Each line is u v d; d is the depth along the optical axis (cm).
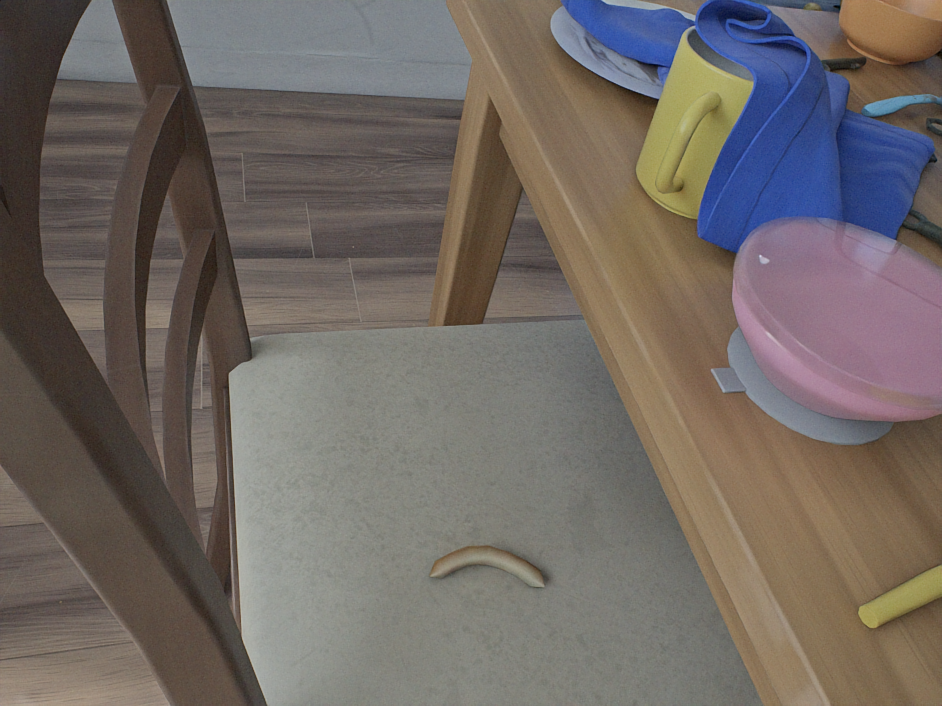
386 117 198.7
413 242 164.5
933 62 78.4
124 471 22.8
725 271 46.2
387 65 200.0
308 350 73.4
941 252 52.3
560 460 69.0
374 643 54.7
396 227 167.1
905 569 33.1
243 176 170.2
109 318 36.1
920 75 75.2
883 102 66.5
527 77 59.8
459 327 80.1
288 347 73.5
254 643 54.5
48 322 19.1
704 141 45.5
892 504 35.6
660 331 41.3
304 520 60.6
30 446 20.5
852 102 67.5
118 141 171.1
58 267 141.0
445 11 194.3
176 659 31.8
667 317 42.2
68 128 171.2
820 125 44.3
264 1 182.8
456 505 63.8
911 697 29.0
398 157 186.5
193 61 188.1
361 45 195.9
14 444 20.3
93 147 168.0
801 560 32.5
